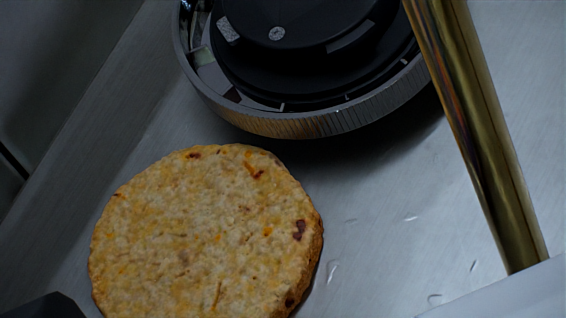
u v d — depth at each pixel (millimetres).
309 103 417
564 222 392
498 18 435
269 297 396
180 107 455
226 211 415
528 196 281
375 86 404
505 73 424
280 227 406
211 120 448
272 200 412
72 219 445
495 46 430
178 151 432
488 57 428
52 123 513
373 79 414
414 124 424
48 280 436
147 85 464
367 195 416
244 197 416
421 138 421
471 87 243
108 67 473
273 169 417
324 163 427
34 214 450
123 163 450
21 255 444
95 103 466
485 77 245
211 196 420
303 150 432
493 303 65
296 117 407
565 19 427
